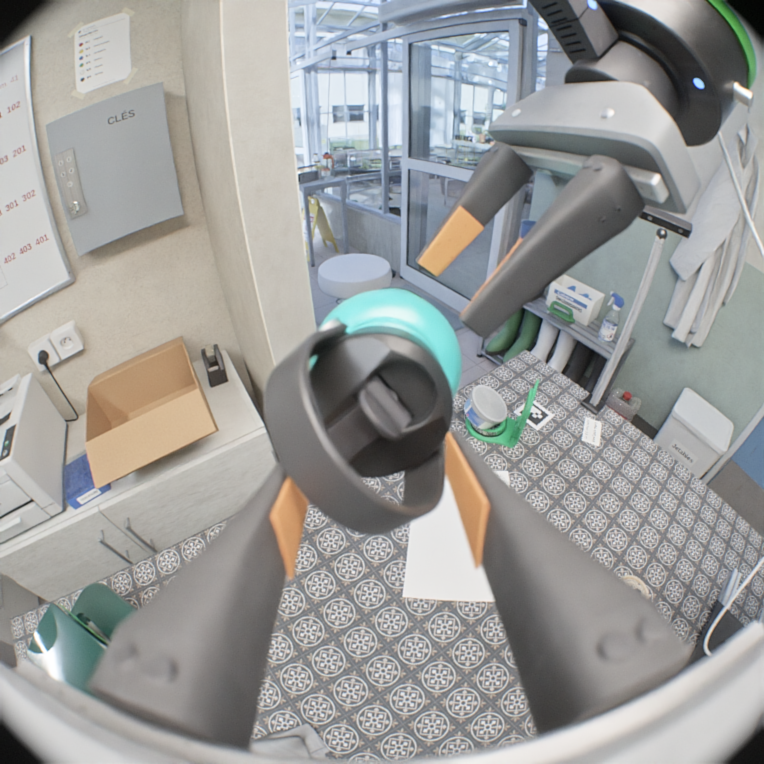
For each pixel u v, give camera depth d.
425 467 0.115
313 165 2.835
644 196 0.092
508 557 0.054
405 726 0.382
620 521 0.636
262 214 0.494
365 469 0.112
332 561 0.613
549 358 2.125
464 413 0.892
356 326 0.142
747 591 0.419
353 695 0.425
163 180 0.647
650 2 0.051
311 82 2.984
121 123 0.496
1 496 0.459
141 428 0.665
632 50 0.079
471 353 2.245
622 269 1.463
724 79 0.058
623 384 1.709
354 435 0.105
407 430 0.107
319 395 0.107
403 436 0.107
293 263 0.578
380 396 0.104
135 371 0.831
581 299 1.565
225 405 0.914
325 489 0.075
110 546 0.672
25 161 0.412
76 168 0.484
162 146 0.594
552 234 0.109
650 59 0.077
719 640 0.345
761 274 0.832
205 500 0.852
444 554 0.620
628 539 0.601
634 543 0.591
